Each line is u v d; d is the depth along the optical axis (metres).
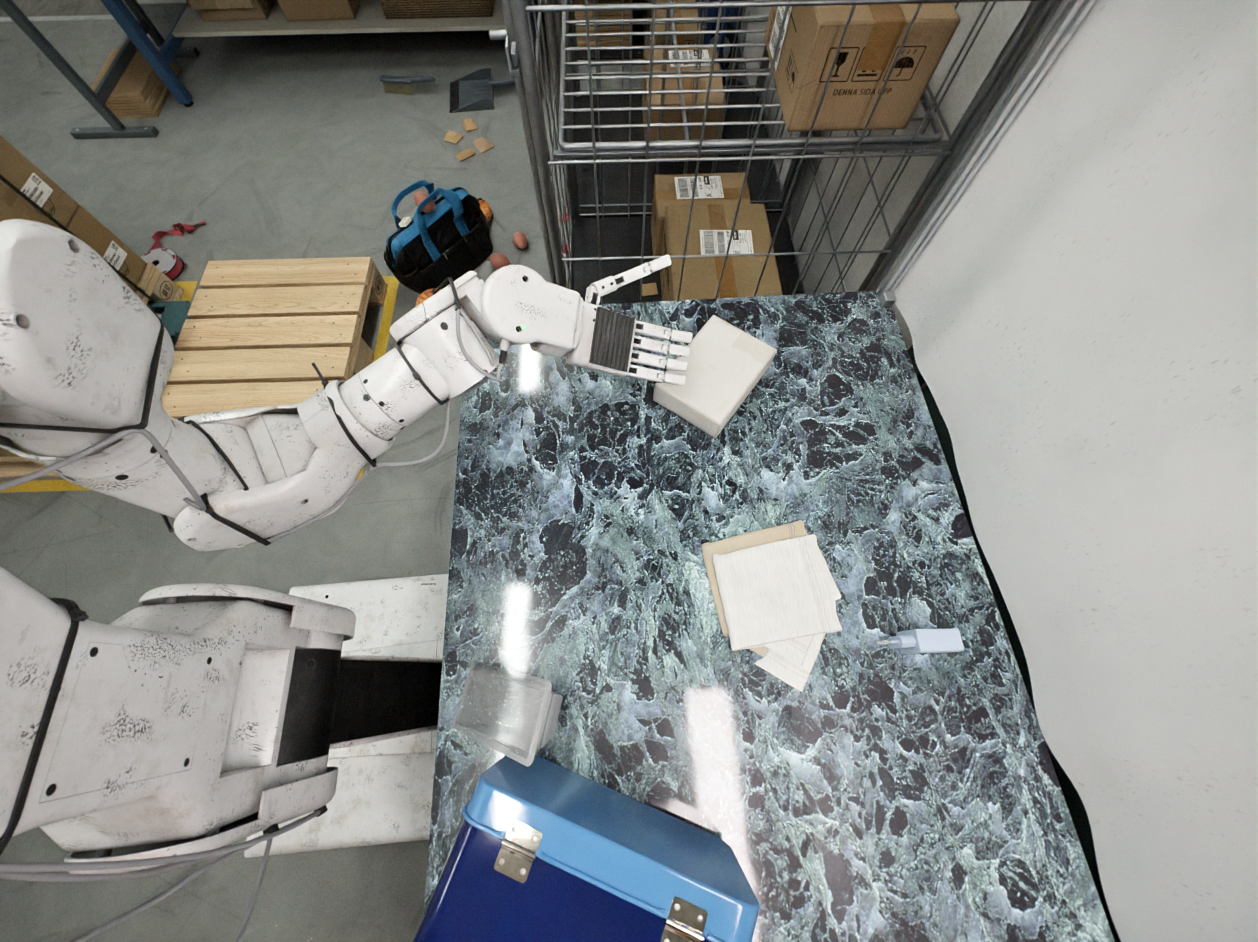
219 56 2.521
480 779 0.444
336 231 2.038
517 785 0.459
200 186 2.147
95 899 1.184
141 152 2.236
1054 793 0.573
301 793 0.497
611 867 0.412
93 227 1.598
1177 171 0.436
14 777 0.255
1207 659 0.434
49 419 0.327
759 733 0.598
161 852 0.371
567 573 0.675
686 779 0.580
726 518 0.705
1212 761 0.427
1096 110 0.504
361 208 2.089
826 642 0.639
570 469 0.736
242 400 1.556
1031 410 0.600
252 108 2.355
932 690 0.616
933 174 0.950
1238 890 0.424
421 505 1.569
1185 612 0.449
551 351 0.595
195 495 0.401
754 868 0.547
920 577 0.671
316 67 2.480
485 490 0.723
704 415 0.719
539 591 0.666
